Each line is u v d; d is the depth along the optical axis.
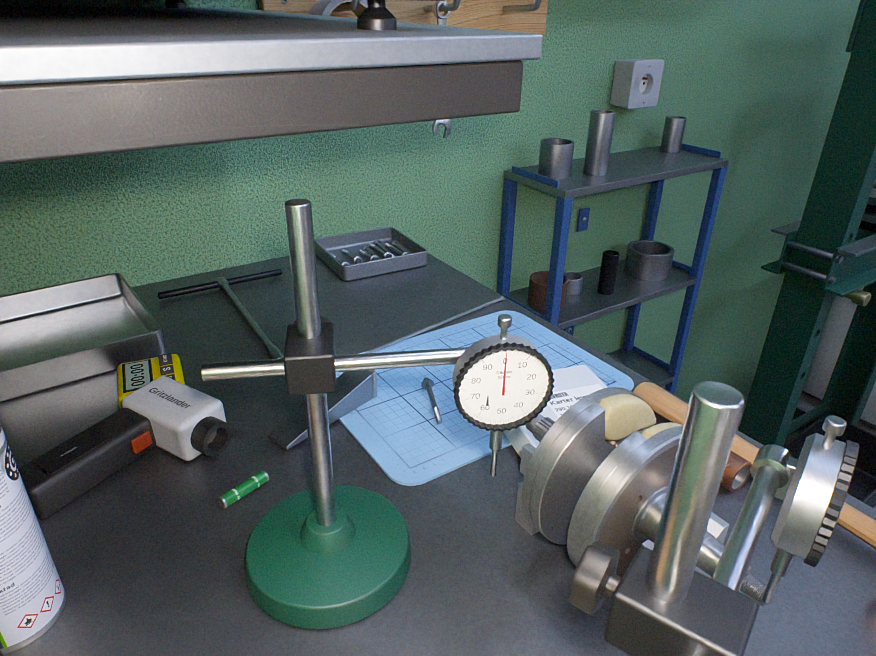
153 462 0.553
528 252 1.307
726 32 1.377
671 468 0.398
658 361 1.568
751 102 1.532
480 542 0.478
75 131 0.260
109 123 0.265
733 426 0.177
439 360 0.371
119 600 0.428
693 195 1.552
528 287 1.337
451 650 0.399
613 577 0.230
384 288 0.888
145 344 0.692
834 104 1.752
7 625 0.384
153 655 0.393
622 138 1.327
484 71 0.359
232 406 0.630
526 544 0.477
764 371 1.601
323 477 0.417
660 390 0.630
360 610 0.412
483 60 0.351
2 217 0.768
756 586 0.353
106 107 0.262
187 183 0.873
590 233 1.393
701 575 0.221
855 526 0.475
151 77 0.265
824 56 1.629
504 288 1.276
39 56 0.240
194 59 0.270
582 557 0.230
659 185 1.423
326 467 0.415
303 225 0.335
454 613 0.423
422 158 1.071
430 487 0.531
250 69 0.284
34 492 0.475
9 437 0.581
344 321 0.797
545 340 0.754
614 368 0.700
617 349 1.638
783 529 0.272
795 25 1.506
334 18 0.527
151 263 0.889
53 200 0.791
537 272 1.270
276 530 0.455
